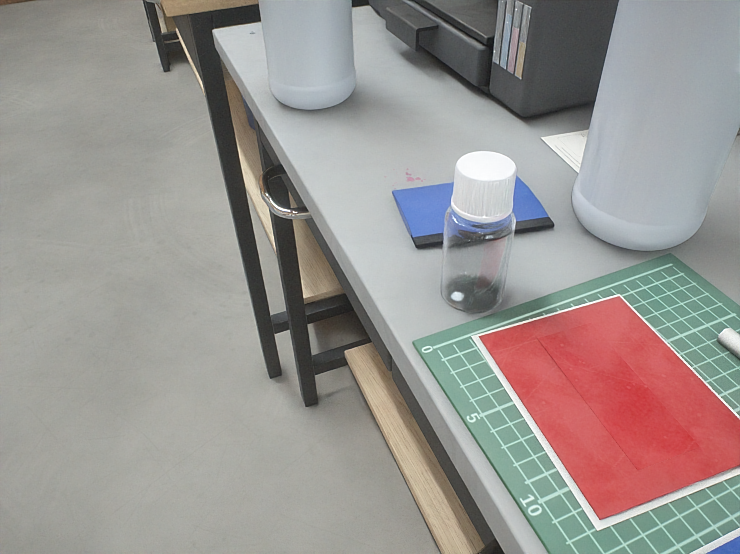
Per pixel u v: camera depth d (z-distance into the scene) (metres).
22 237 1.707
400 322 0.346
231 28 0.753
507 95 0.536
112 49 2.875
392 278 0.375
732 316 0.338
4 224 1.760
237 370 1.305
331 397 1.243
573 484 0.261
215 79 0.842
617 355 0.314
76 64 2.737
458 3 0.612
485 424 0.287
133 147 2.103
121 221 1.754
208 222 1.738
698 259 0.382
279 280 1.532
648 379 0.302
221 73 0.840
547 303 0.350
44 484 1.104
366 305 0.381
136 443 1.169
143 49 2.861
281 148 0.514
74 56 2.818
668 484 0.258
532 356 0.316
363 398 1.239
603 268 0.377
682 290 0.356
